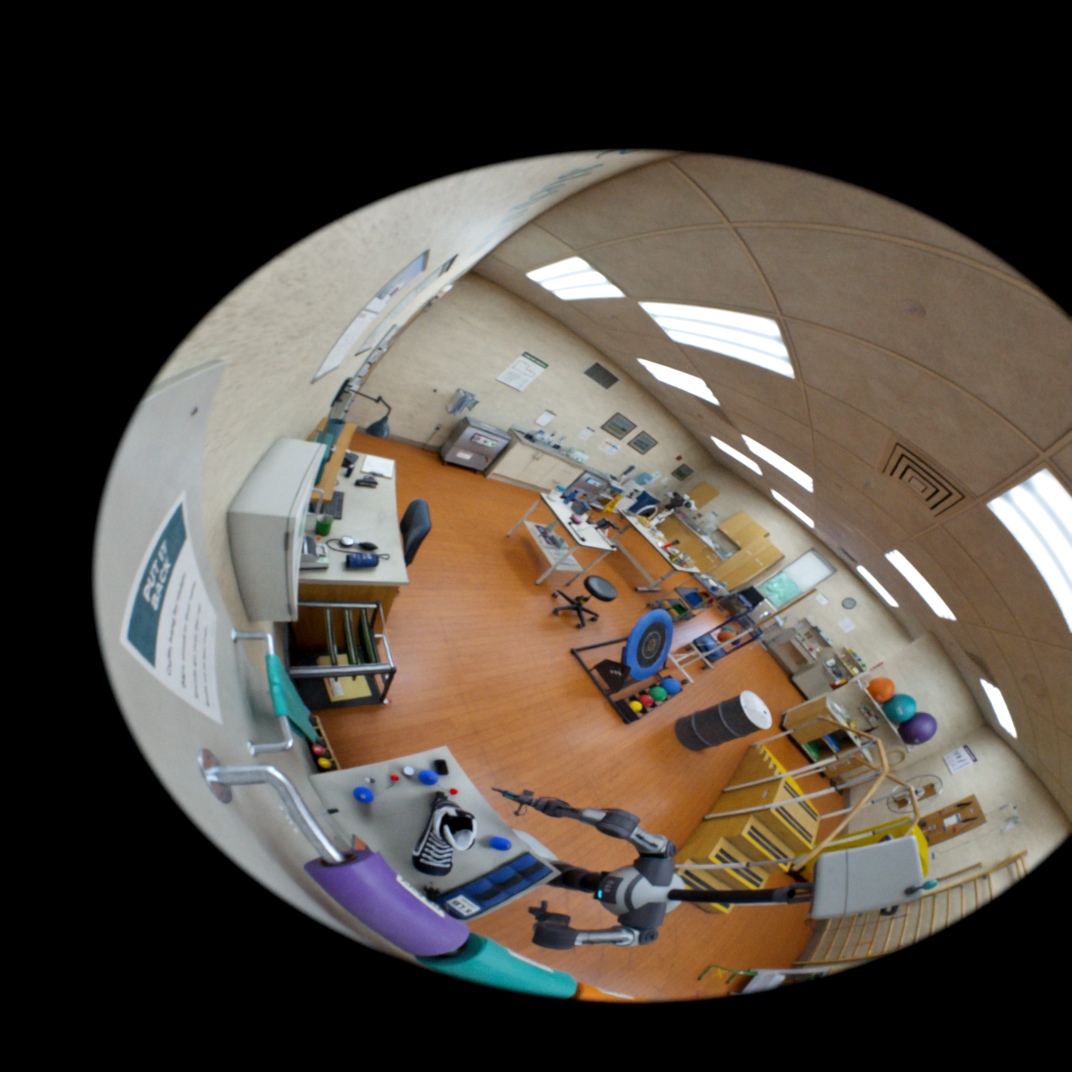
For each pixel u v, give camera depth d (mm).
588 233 409
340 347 270
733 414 2739
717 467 7348
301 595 731
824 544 5973
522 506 4062
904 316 301
